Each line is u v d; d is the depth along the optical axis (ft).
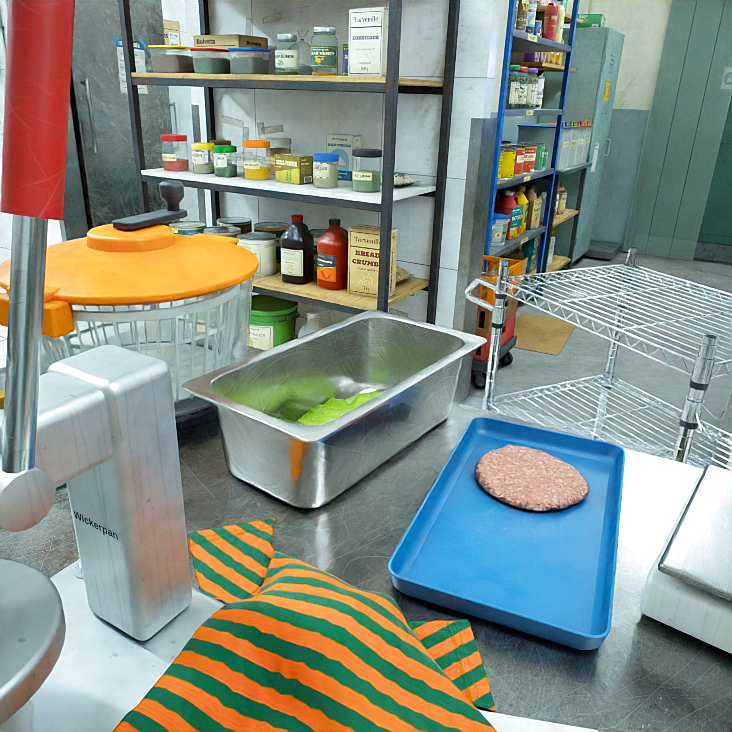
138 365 1.243
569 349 11.416
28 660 1.028
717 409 9.341
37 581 1.189
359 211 8.918
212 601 1.533
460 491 2.102
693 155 17.483
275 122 9.156
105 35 12.311
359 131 8.523
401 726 1.263
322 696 1.293
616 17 17.084
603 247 18.270
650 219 18.545
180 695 1.280
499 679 1.438
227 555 1.782
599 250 17.884
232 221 9.507
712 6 16.226
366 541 1.868
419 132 8.098
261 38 8.521
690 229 18.099
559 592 1.684
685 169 17.687
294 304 9.105
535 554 1.822
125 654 1.382
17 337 0.907
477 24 7.325
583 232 16.697
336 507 2.017
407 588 1.637
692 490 1.914
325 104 8.653
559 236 16.289
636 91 17.399
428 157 8.144
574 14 11.984
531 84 11.064
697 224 17.969
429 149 8.102
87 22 11.940
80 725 1.226
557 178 13.286
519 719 1.344
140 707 1.237
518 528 1.930
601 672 1.464
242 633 1.406
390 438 2.210
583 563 1.793
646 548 1.877
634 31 16.977
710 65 16.641
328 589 1.498
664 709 1.379
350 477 2.071
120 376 1.196
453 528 1.921
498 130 9.866
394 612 1.487
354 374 2.741
